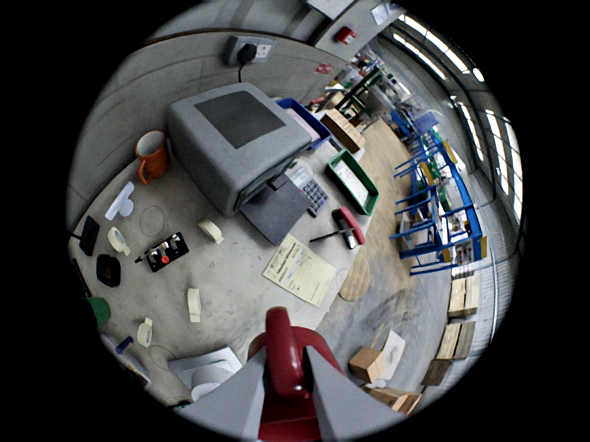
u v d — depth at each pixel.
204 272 0.292
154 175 0.269
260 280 0.349
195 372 0.163
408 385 1.591
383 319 1.715
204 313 0.259
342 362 1.218
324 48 0.432
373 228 2.117
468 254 1.264
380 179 2.736
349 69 1.779
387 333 1.682
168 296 0.230
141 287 0.198
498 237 3.714
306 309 0.377
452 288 4.723
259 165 0.245
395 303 1.943
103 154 0.137
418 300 2.409
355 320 1.488
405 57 6.480
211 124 0.222
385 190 2.704
